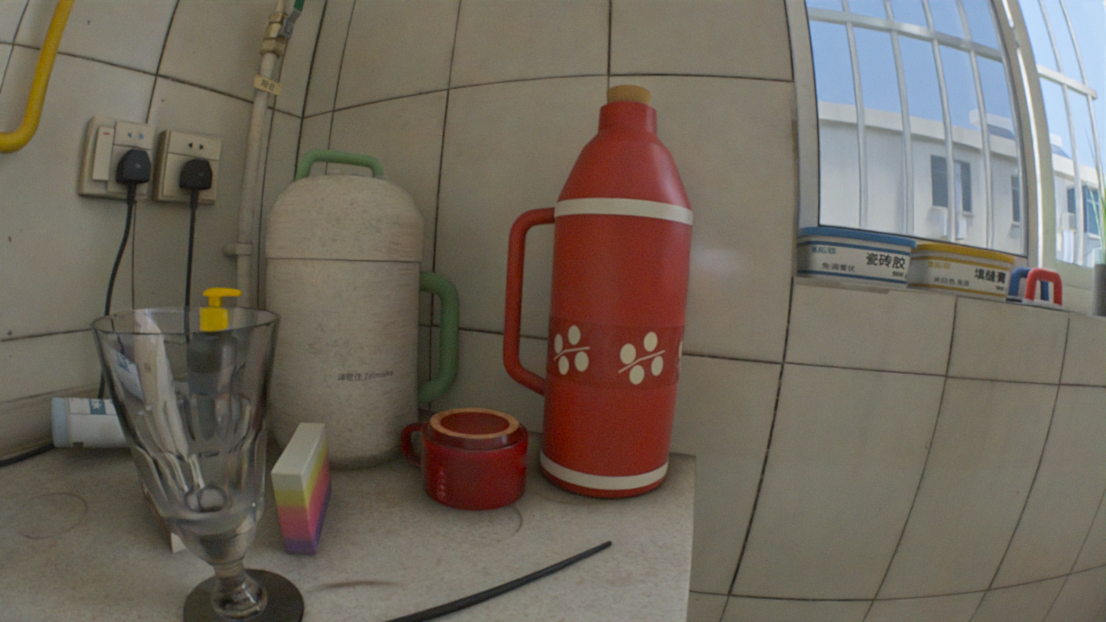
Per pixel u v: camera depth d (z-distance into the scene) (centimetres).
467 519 31.3
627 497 36.0
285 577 21.0
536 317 49.9
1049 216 39.9
